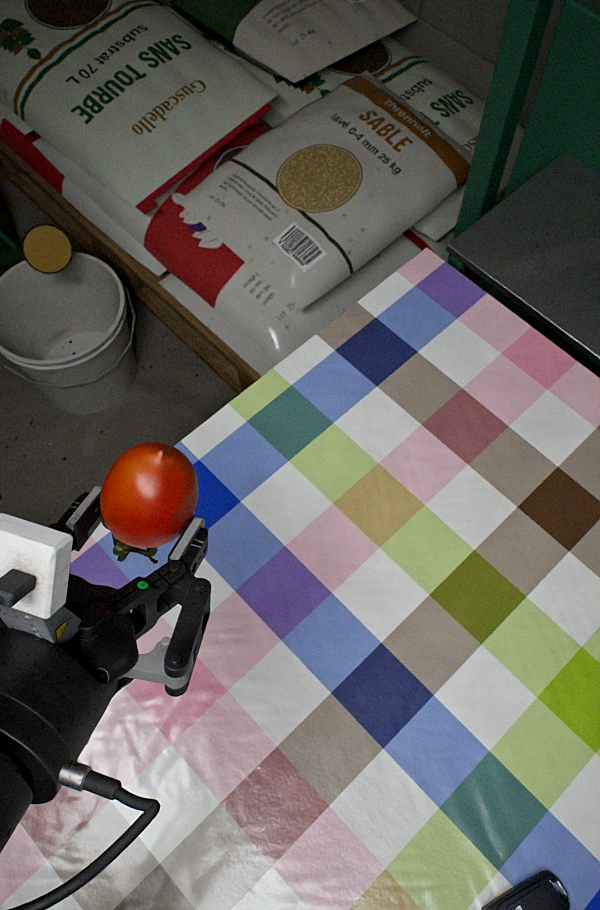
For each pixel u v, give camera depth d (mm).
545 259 1030
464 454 793
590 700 685
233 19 1586
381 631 711
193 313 1598
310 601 723
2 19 1592
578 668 697
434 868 626
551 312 991
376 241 1409
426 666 697
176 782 653
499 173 1203
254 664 697
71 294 1693
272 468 785
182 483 435
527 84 1060
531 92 1624
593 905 614
